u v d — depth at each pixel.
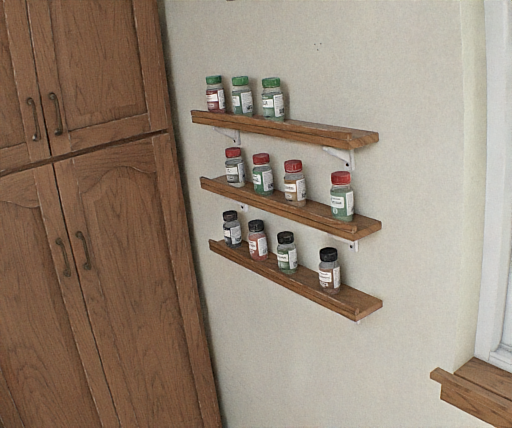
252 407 1.836
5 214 1.346
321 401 1.473
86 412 1.620
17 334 1.432
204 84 1.478
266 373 1.679
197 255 1.817
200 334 1.823
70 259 1.486
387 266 1.121
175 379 1.804
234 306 1.714
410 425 1.198
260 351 1.666
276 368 1.619
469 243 0.966
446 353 1.051
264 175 1.278
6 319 1.404
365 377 1.285
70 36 1.340
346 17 1.006
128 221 1.573
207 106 1.499
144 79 1.498
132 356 1.681
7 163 1.318
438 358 1.072
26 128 1.328
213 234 1.684
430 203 0.983
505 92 0.869
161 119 1.560
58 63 1.346
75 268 1.502
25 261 1.407
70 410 1.583
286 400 1.629
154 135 1.572
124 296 1.619
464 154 0.893
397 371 1.186
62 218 1.445
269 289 1.518
